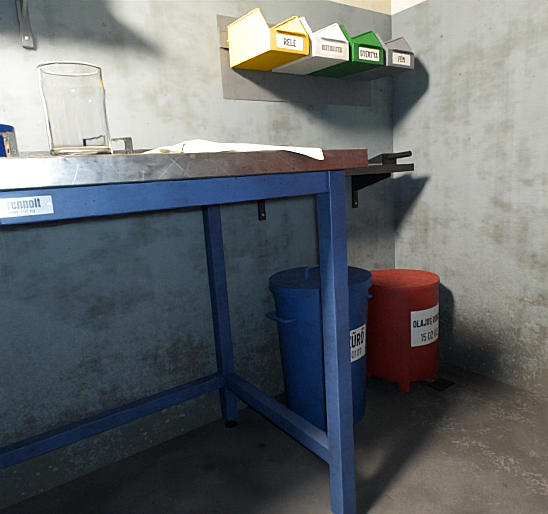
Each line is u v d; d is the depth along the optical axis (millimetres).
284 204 1642
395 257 2050
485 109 1593
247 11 1461
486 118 1595
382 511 1104
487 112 1589
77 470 1308
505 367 1689
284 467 1295
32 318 1190
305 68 1508
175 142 1368
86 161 582
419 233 1917
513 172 1548
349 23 1726
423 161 1842
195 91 1387
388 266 2034
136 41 1265
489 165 1614
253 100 1513
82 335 1272
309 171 809
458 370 1831
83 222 1238
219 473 1288
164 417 1455
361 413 1511
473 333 1779
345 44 1407
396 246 2034
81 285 1254
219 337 1449
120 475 1308
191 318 1471
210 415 1559
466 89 1639
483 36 1557
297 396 1480
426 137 1812
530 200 1516
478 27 1567
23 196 580
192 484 1248
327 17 1659
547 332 1540
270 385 1704
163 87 1326
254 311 1619
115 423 1275
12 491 1211
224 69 1434
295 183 842
